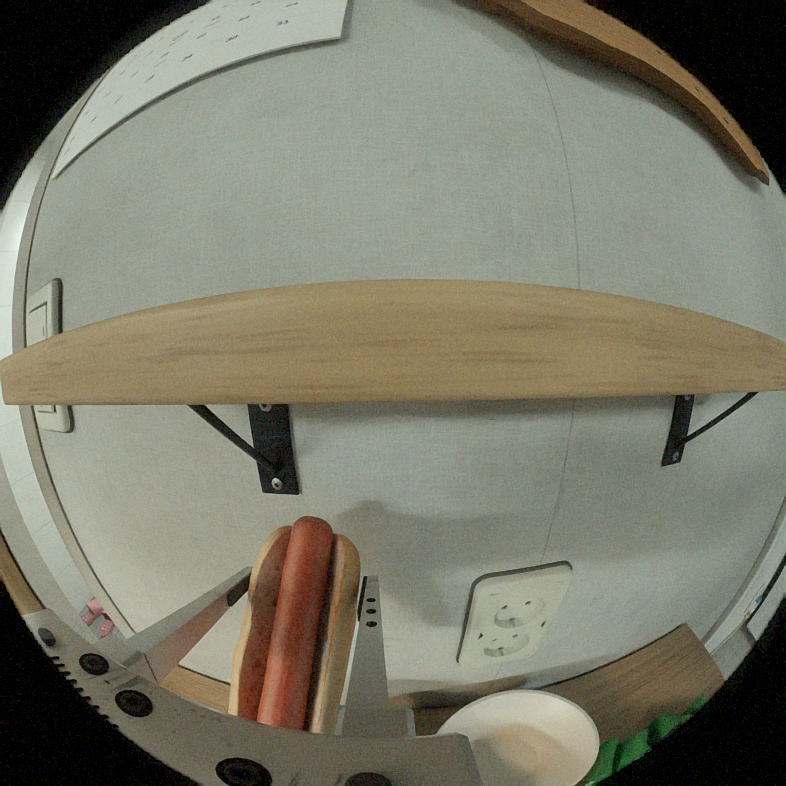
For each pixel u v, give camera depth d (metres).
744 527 0.184
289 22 0.079
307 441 0.147
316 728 0.064
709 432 0.150
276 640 0.085
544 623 0.185
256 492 0.154
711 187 0.106
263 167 0.116
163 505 0.158
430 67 0.101
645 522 0.165
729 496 0.167
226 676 0.216
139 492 0.156
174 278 0.127
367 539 0.160
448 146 0.115
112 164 0.104
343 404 0.143
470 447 0.148
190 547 0.165
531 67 0.097
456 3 0.079
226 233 0.123
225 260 0.126
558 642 0.195
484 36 0.091
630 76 0.087
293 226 0.124
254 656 0.085
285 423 0.142
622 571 0.176
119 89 0.073
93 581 0.185
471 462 0.150
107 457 0.151
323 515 0.157
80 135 0.080
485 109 0.108
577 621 0.188
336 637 0.092
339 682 0.083
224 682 0.222
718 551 0.187
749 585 0.212
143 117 0.096
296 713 0.067
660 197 0.115
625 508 0.160
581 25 0.051
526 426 0.146
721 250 0.119
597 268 0.128
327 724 0.067
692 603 0.209
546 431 0.147
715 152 0.094
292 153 0.115
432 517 0.157
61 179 0.096
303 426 0.145
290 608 0.093
